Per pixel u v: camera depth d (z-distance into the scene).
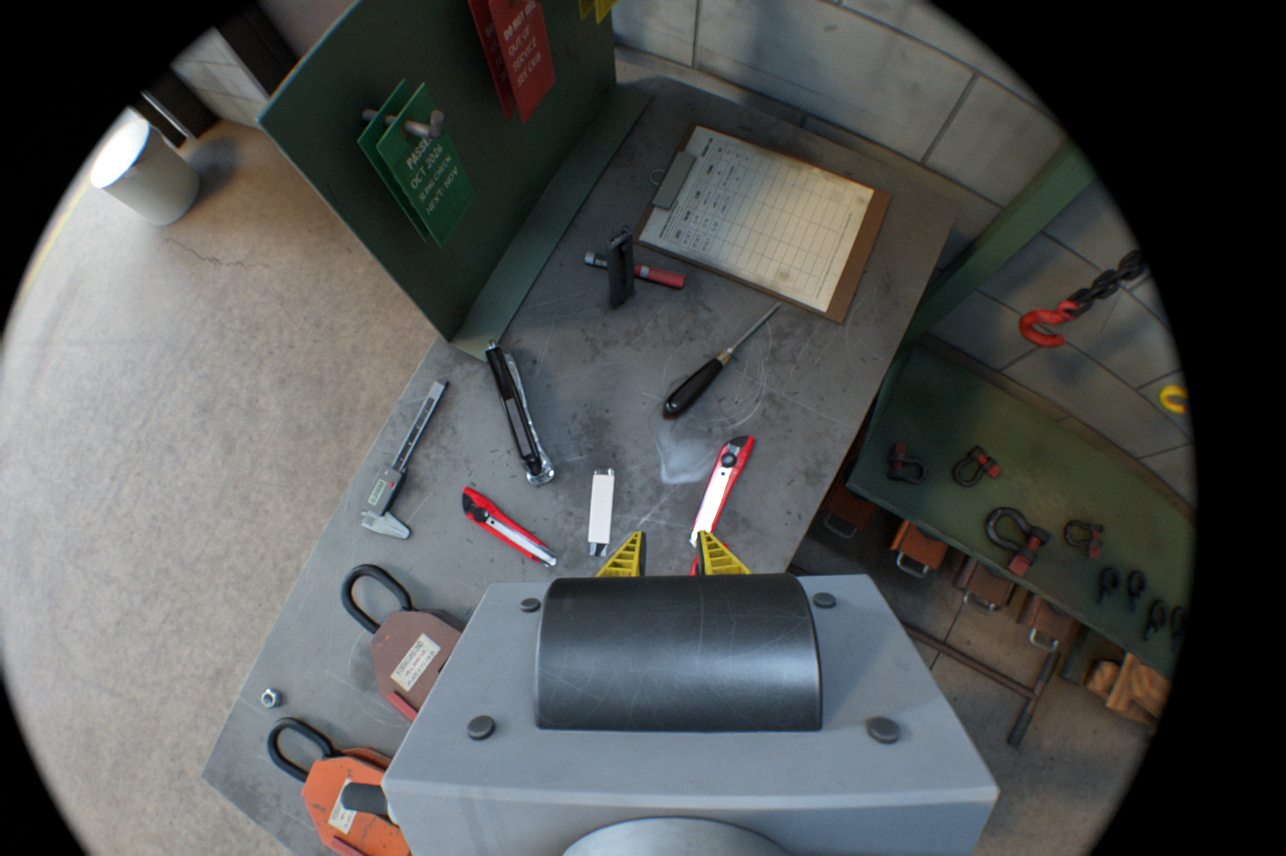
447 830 0.106
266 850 1.556
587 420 0.717
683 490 0.693
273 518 1.676
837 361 0.691
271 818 0.700
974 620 1.423
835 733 0.103
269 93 1.562
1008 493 1.029
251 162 1.864
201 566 1.687
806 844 0.095
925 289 1.007
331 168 0.418
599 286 0.737
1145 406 0.883
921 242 0.697
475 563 0.711
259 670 0.726
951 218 0.697
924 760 0.094
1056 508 1.014
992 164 0.677
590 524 0.697
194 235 1.852
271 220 1.816
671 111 0.759
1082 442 1.021
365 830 0.638
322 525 1.655
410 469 0.736
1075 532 1.004
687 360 0.712
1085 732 1.344
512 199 0.695
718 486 0.682
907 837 0.091
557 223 0.749
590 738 0.110
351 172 0.439
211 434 1.738
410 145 0.422
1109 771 1.315
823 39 0.648
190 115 1.822
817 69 0.701
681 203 0.735
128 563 1.722
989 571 1.347
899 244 0.700
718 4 0.677
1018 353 1.008
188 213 1.871
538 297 0.745
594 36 0.644
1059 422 1.117
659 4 0.723
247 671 1.628
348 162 0.430
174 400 1.773
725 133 0.742
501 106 0.568
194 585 1.682
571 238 0.750
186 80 1.666
